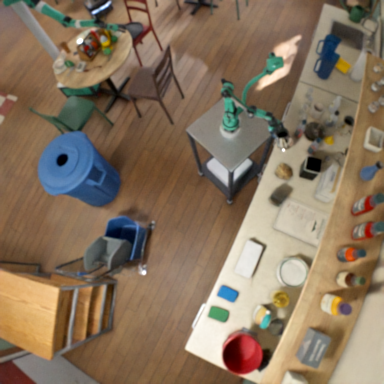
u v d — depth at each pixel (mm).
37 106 3266
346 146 1558
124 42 2339
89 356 2205
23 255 2621
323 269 920
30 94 3376
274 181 1560
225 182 2230
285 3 3234
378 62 1161
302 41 2963
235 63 2977
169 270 2363
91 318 2075
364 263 899
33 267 2561
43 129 3112
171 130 2809
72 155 2014
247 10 3263
